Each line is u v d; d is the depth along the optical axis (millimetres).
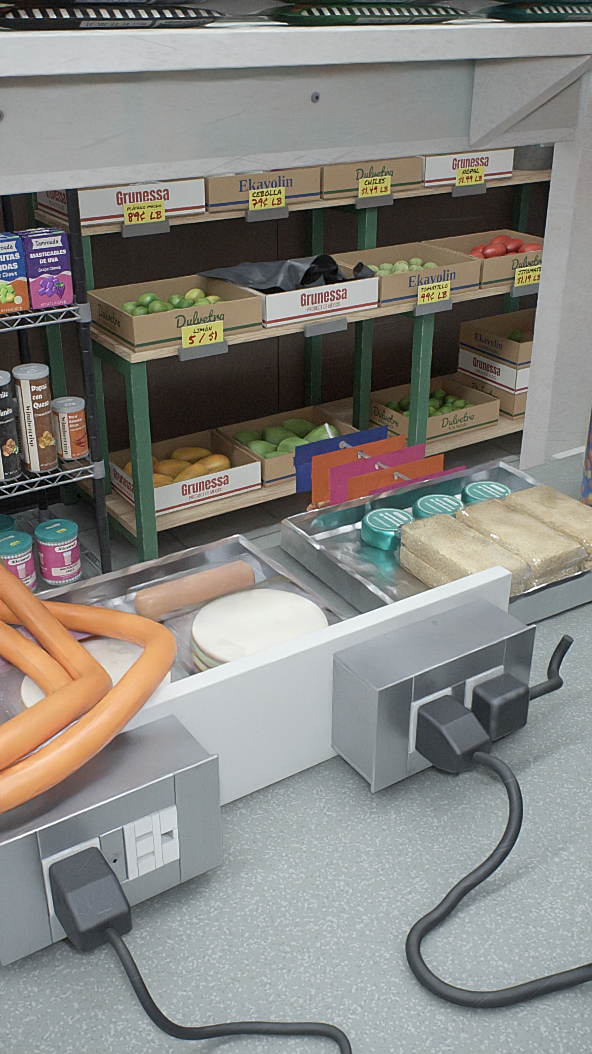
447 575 753
